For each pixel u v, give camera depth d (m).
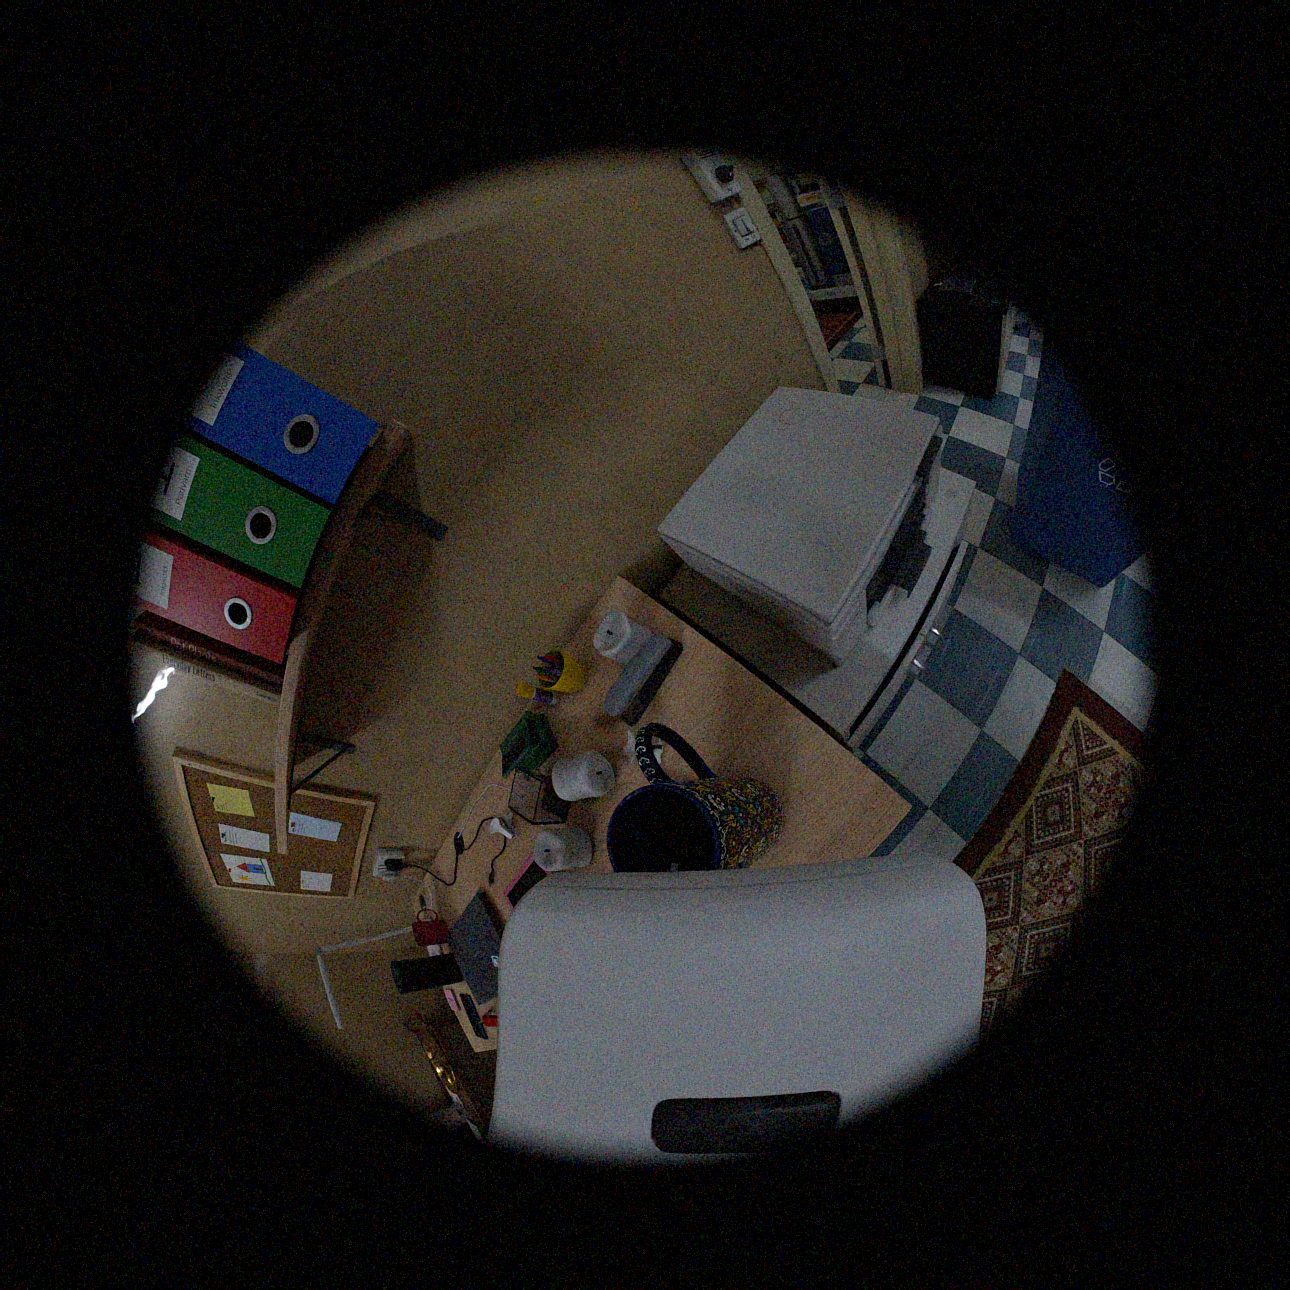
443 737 0.629
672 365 0.463
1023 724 0.572
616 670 0.580
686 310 0.394
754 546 0.428
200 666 0.142
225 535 0.107
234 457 0.091
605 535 0.612
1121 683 0.331
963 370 0.728
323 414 0.122
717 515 0.481
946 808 0.668
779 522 0.415
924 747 0.777
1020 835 0.470
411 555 0.420
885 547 0.341
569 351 0.366
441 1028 0.595
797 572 0.381
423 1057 0.558
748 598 0.535
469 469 0.404
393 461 0.293
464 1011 0.525
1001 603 0.698
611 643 0.510
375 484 0.244
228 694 0.272
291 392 0.095
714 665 0.478
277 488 0.125
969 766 0.662
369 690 0.474
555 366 0.373
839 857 0.298
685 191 0.203
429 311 0.220
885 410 0.349
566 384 0.401
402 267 0.154
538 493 0.492
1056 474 0.352
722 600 0.656
